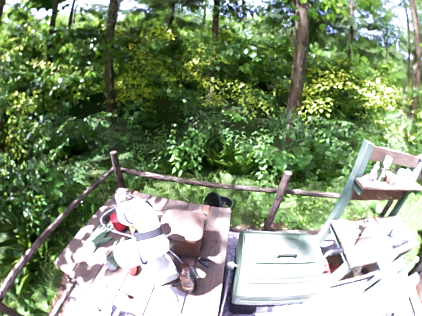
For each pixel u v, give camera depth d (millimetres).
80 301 721
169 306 504
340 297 940
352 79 9071
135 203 496
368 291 776
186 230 717
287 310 782
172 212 815
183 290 591
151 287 574
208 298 566
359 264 607
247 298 591
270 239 753
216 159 2895
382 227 823
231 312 898
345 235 834
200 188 2544
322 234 1076
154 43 2677
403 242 602
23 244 712
